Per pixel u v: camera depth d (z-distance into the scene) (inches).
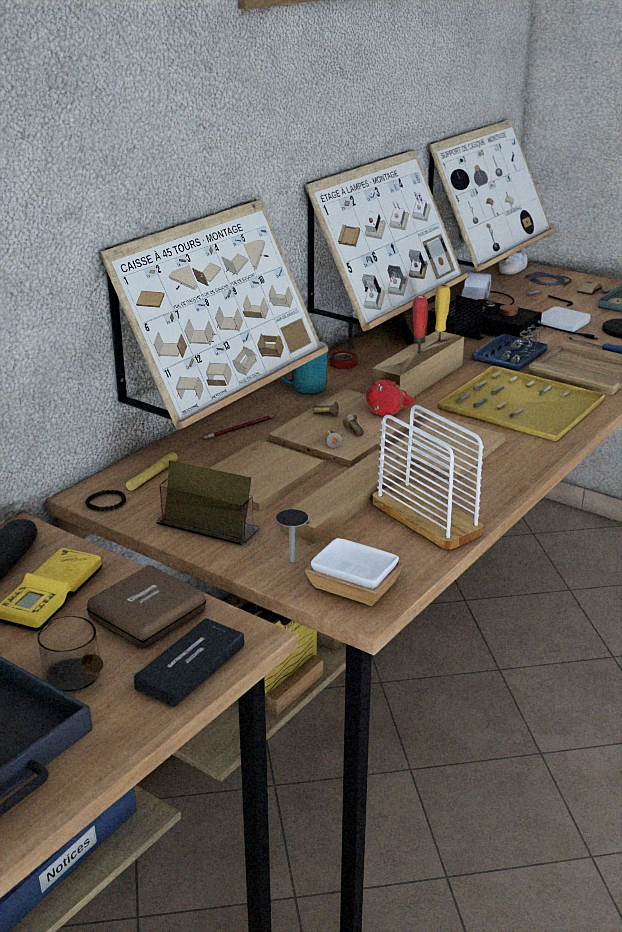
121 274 72.65
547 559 124.19
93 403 76.09
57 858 67.66
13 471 71.62
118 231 73.31
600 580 120.34
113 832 72.47
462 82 105.98
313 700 102.40
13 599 62.41
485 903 81.43
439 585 66.03
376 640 60.79
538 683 104.55
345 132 91.98
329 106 89.03
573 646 109.72
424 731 98.55
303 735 98.10
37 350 70.35
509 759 95.28
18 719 54.31
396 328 104.40
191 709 55.46
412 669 106.52
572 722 99.55
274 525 71.73
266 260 83.41
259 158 83.49
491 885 82.95
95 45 66.98
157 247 75.43
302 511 66.98
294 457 79.13
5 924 64.79
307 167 88.95
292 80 84.07
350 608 63.38
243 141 81.35
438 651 109.06
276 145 84.76
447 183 104.16
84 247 71.16
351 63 89.84
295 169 87.68
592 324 105.54
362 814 70.46
